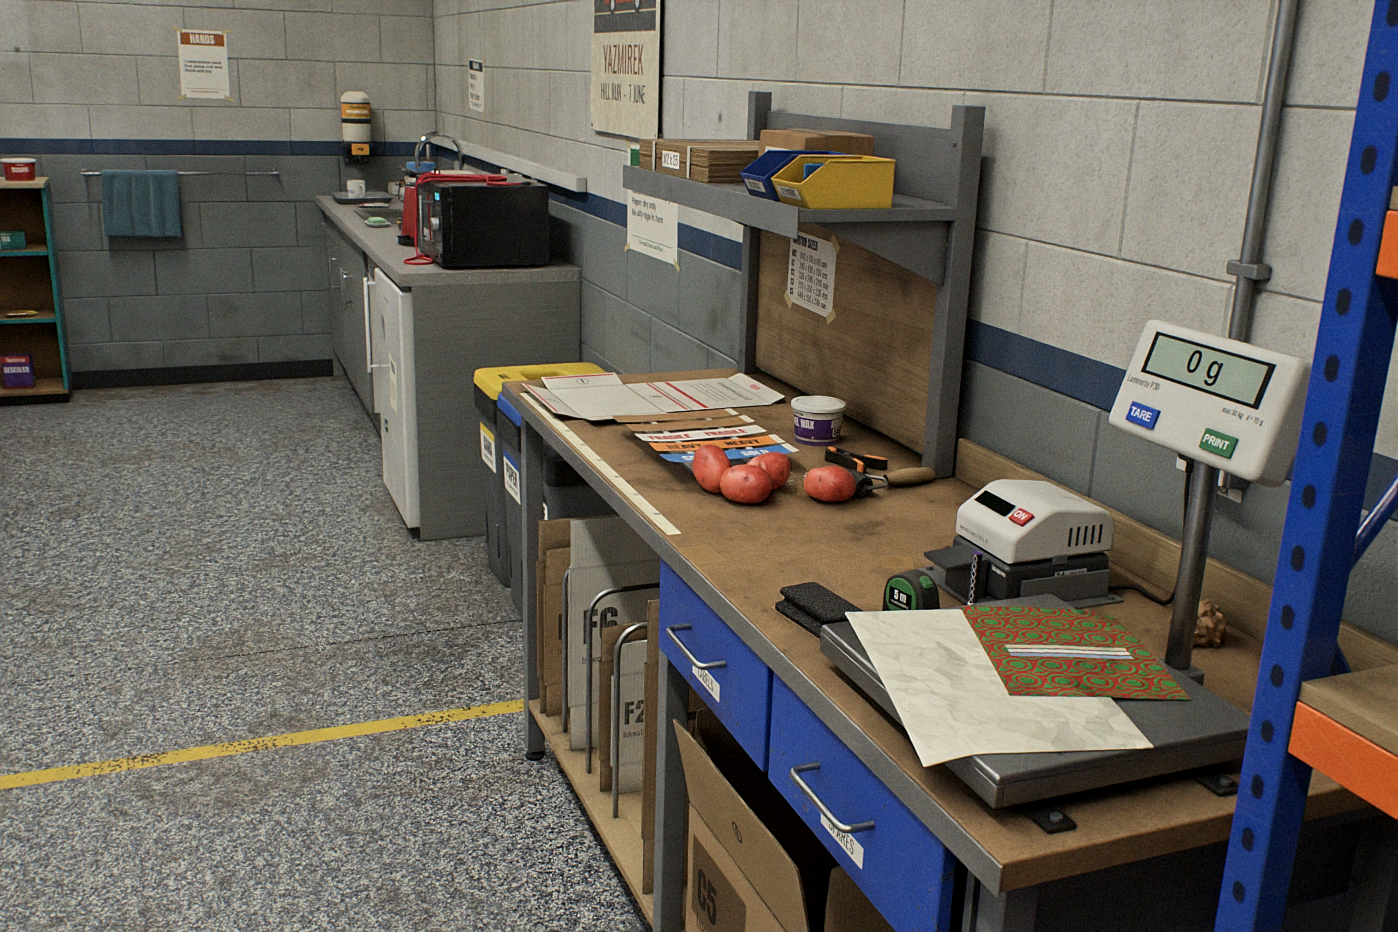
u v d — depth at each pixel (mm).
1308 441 988
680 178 2457
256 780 2934
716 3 3121
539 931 2455
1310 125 1527
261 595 3938
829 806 1483
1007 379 2134
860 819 1412
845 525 1999
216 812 2806
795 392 2816
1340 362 955
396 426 4464
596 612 2715
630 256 3870
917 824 1296
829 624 1505
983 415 2208
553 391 2747
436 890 2566
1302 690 1018
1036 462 2079
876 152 2383
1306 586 1001
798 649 1565
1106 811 1239
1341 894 1577
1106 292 1888
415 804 2860
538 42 4622
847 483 2071
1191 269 1726
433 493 4388
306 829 2755
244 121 6176
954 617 1533
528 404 2649
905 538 1951
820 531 1969
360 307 5431
